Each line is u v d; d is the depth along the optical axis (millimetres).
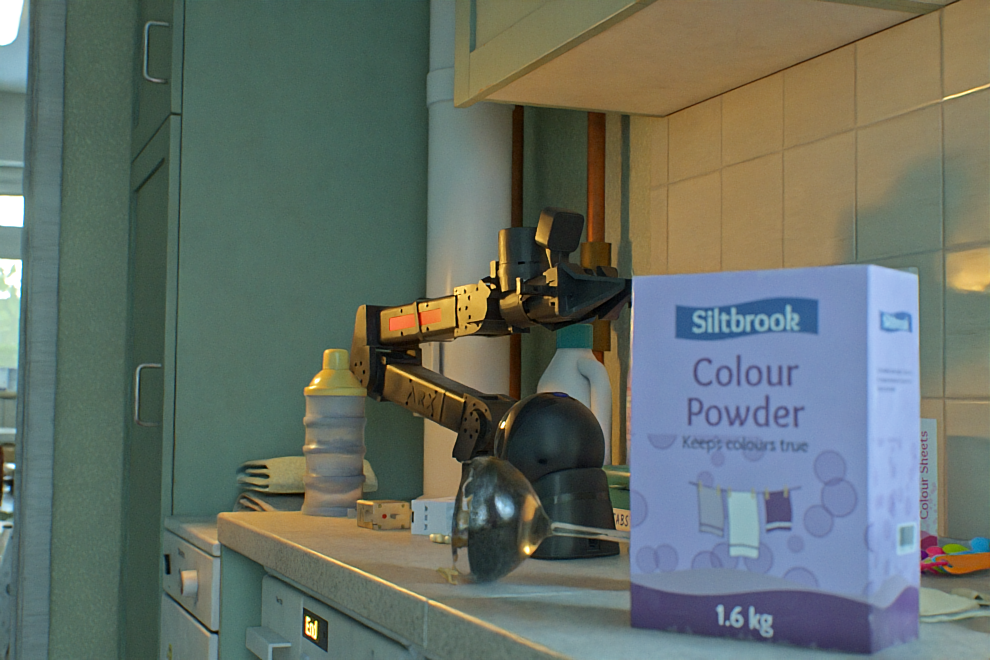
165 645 2204
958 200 1437
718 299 879
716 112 1899
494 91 1828
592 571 1211
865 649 812
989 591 1106
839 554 824
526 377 2510
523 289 1577
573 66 1742
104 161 2910
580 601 1023
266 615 1767
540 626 905
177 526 2142
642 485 903
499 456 1345
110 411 2890
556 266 1596
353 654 1392
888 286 843
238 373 2389
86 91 2903
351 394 1786
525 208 2539
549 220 1644
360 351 1927
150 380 2558
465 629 950
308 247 2443
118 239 2912
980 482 1393
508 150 2228
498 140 2207
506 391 2210
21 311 2879
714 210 1896
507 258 1694
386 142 2503
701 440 880
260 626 1816
